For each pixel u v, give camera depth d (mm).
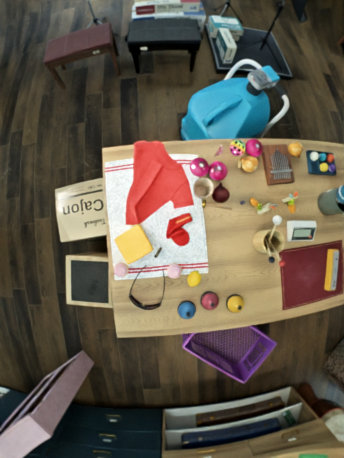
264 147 988
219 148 1008
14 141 1879
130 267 1001
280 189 1016
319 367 1806
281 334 1822
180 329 996
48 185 1864
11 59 1919
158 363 1815
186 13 1639
